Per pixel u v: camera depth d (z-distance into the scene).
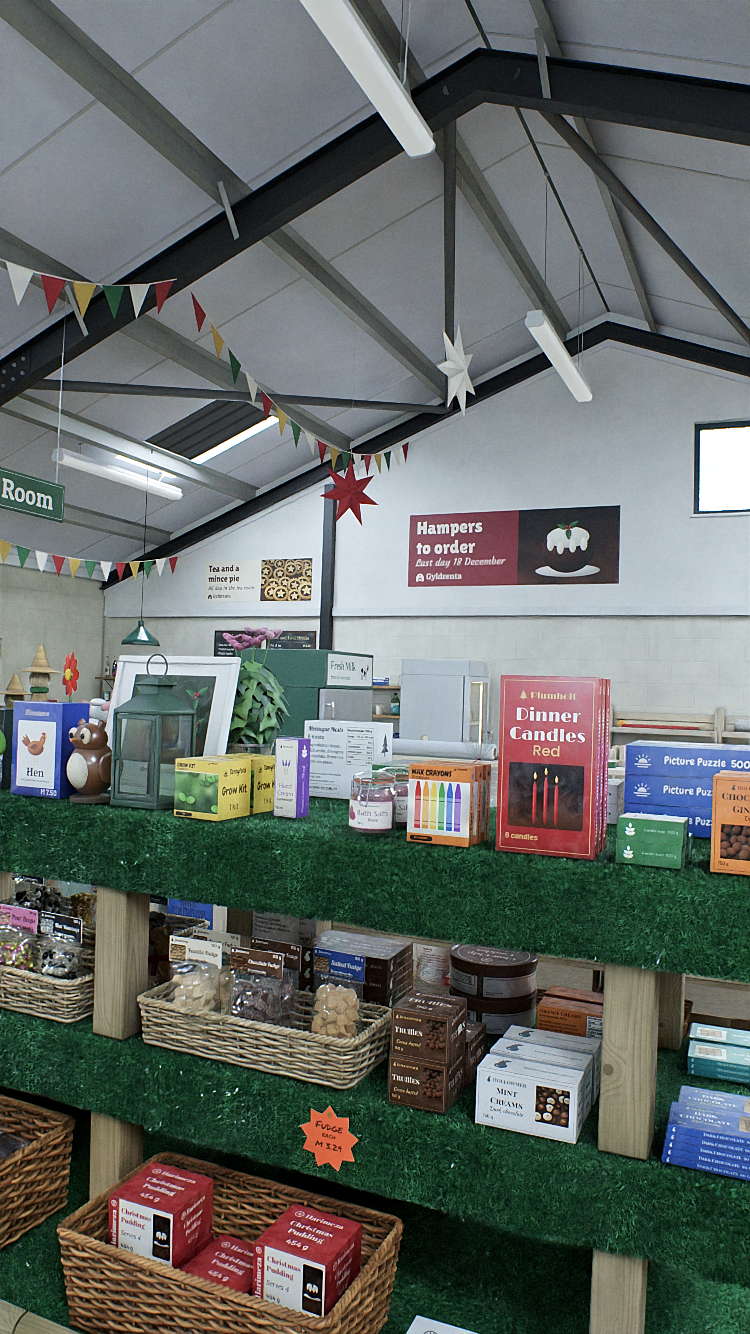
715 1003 4.921
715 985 3.009
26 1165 1.658
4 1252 1.607
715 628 8.756
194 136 5.414
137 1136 1.648
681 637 8.883
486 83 5.283
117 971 1.617
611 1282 1.249
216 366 7.952
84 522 10.007
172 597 11.374
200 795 1.561
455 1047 1.400
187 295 6.910
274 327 7.704
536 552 9.501
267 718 1.951
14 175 5.271
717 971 1.196
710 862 1.224
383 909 1.394
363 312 7.793
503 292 8.294
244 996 1.558
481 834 1.427
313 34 4.971
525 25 5.084
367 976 1.808
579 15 4.810
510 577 9.606
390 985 1.806
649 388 9.090
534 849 1.322
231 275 6.842
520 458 9.612
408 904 1.375
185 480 10.061
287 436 9.800
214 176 5.713
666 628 8.944
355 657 6.504
